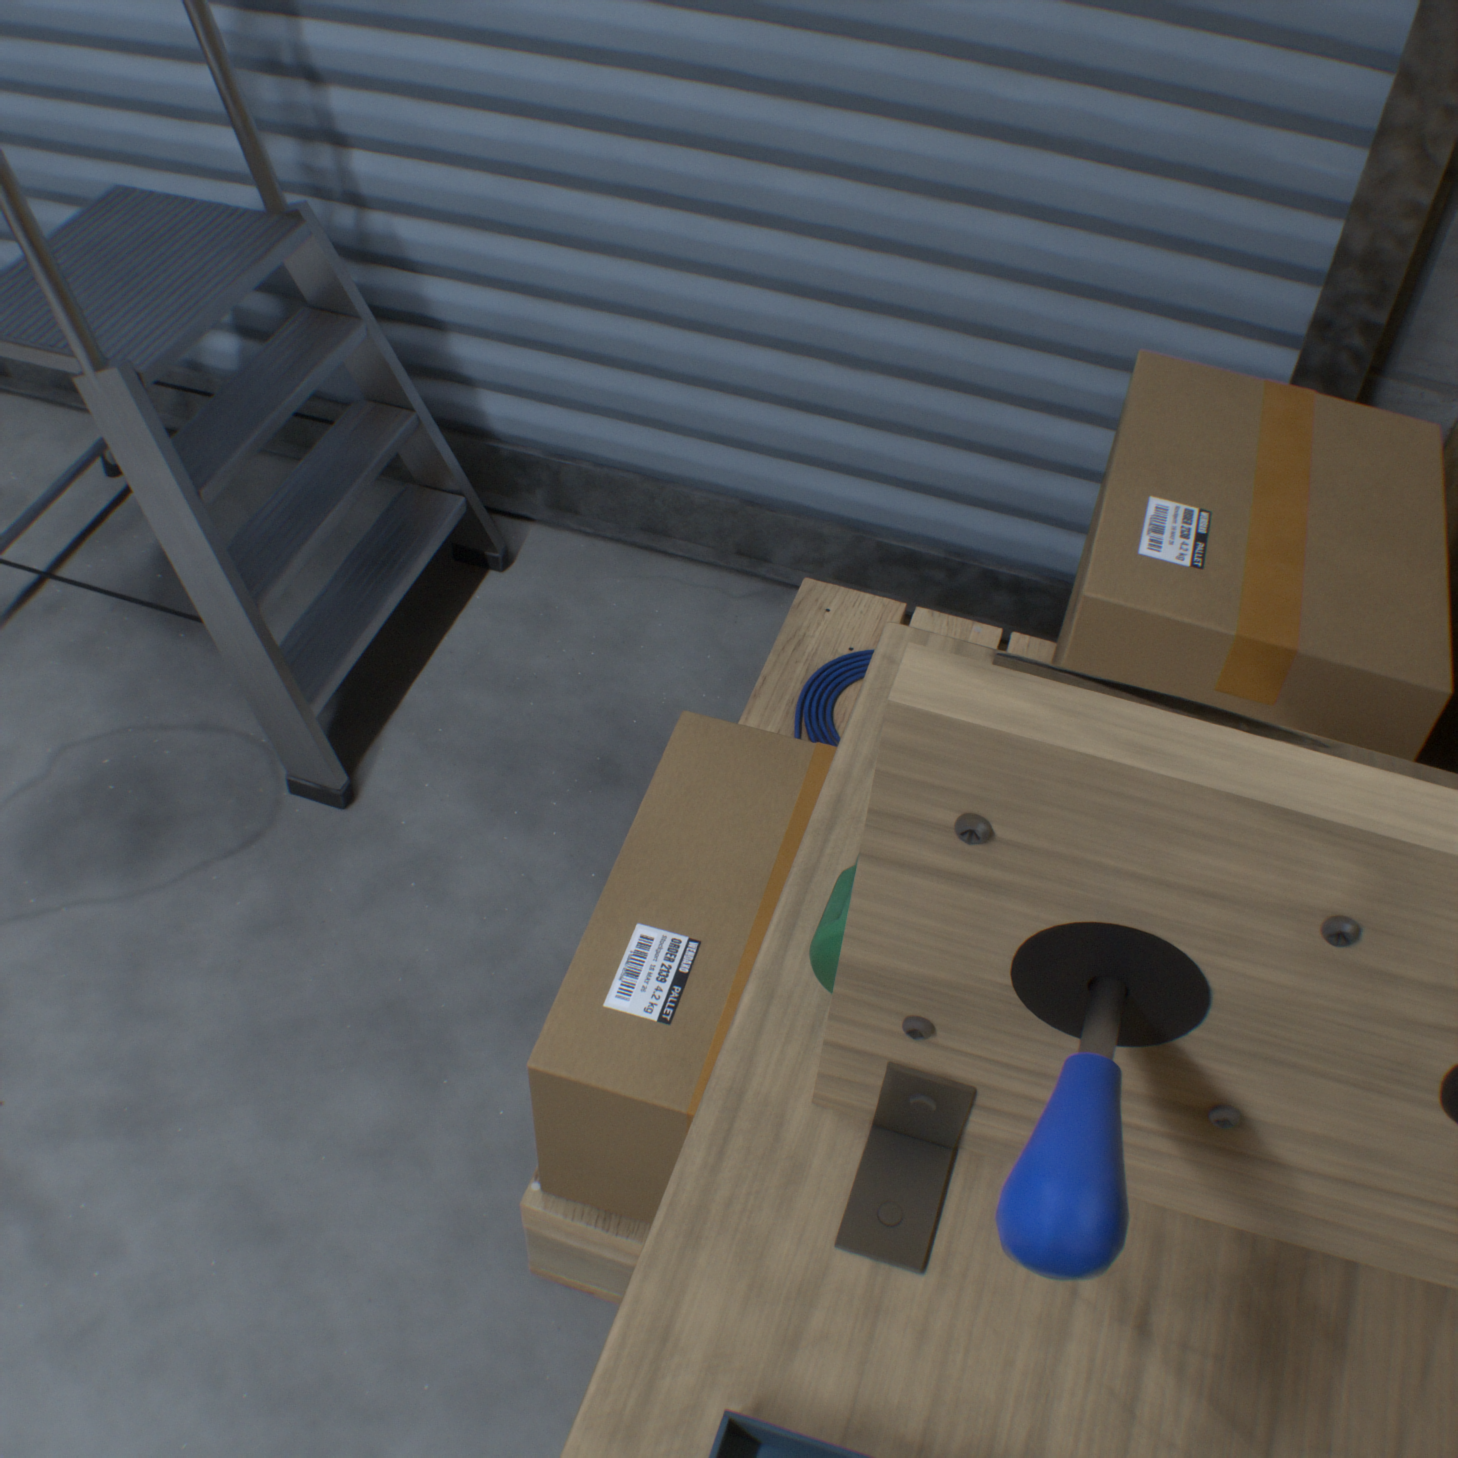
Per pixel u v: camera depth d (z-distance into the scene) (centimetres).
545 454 188.9
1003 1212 29.9
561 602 184.9
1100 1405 36.6
